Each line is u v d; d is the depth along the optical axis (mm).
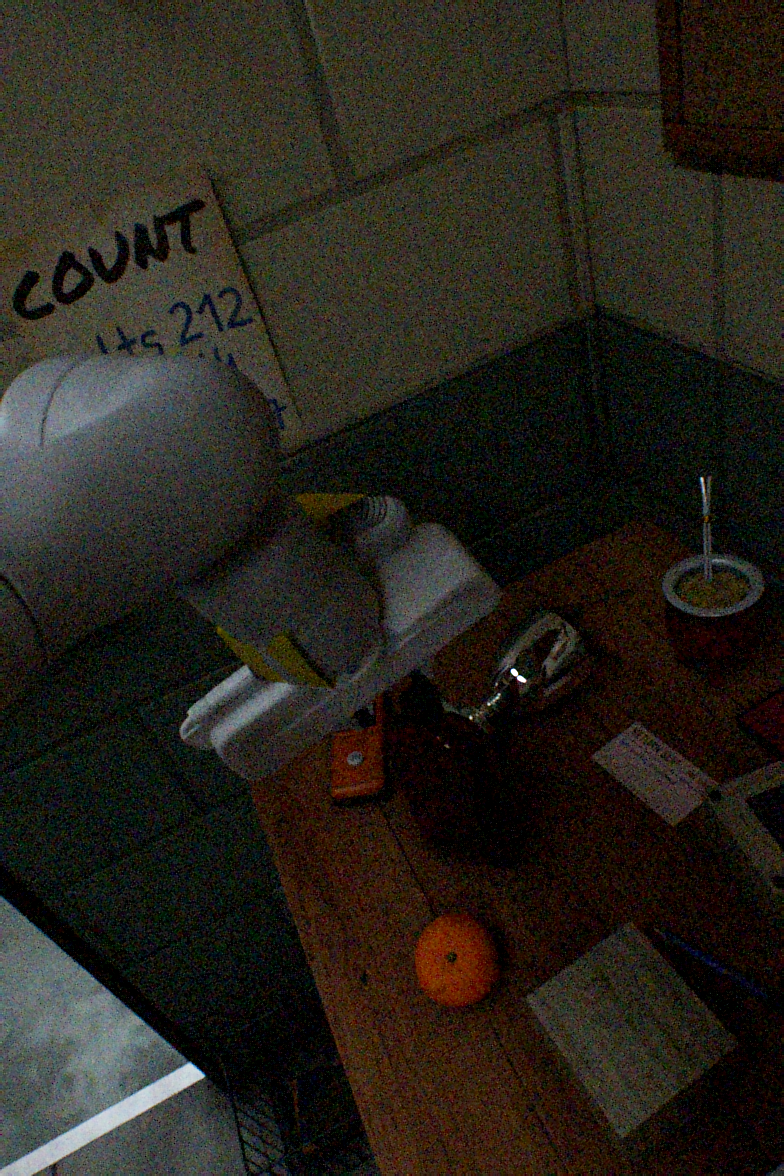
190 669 973
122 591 254
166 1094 1497
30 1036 1665
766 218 639
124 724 977
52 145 653
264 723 457
